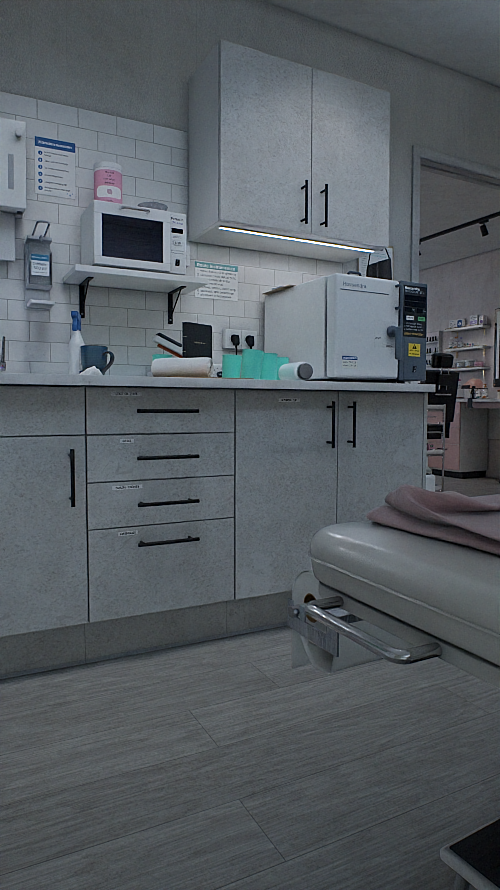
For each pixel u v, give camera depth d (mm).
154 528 1869
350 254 2673
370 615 665
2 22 2101
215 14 2471
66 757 1352
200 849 1070
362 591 662
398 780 1273
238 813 1168
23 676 1760
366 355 2222
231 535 1996
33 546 1703
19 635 1761
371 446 2248
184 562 1923
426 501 758
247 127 2209
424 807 1185
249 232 2312
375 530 753
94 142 2268
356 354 2200
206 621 2043
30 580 1704
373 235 2505
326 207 2339
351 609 697
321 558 729
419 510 727
